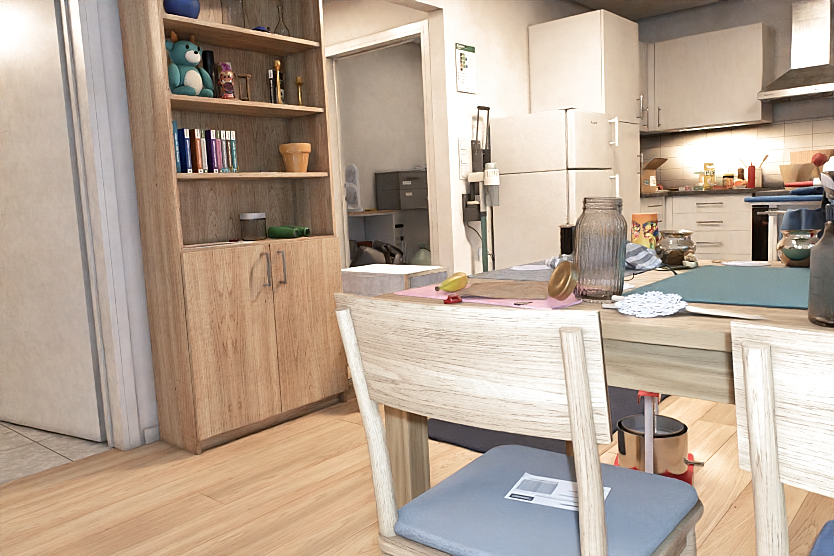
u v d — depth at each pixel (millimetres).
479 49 4411
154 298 2660
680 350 985
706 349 923
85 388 2772
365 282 3188
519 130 4335
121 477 2409
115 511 2137
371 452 1000
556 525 989
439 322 820
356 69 5926
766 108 5252
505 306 1191
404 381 898
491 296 1257
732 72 5240
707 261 1732
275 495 2197
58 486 2356
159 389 2724
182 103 2577
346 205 5251
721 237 5222
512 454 1266
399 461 1382
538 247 4348
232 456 2559
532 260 4389
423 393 879
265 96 3084
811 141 5244
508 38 4667
